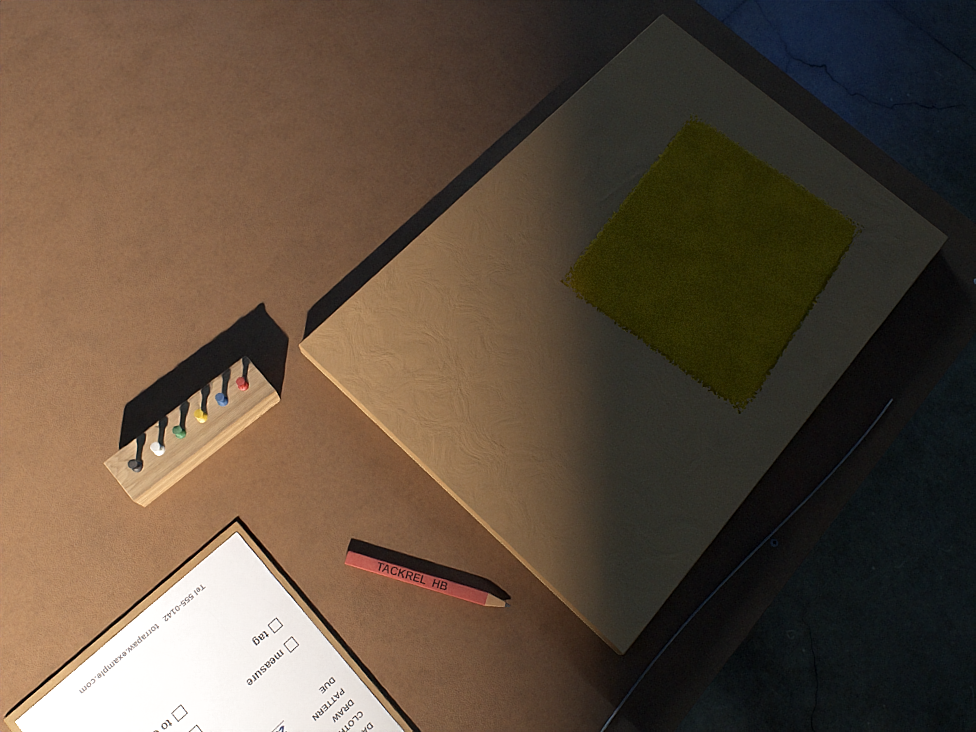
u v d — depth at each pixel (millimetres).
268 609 686
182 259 787
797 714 1565
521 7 930
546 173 835
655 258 812
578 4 940
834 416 800
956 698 1605
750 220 838
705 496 739
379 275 779
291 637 680
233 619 681
